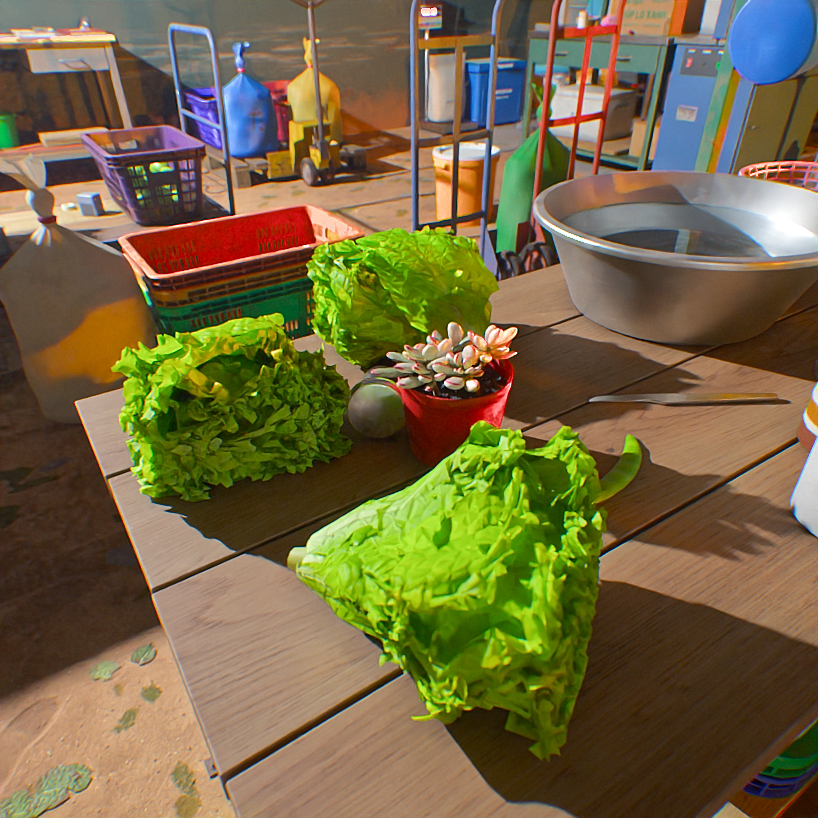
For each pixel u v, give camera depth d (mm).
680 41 3604
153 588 485
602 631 446
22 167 1590
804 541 516
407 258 708
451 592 338
